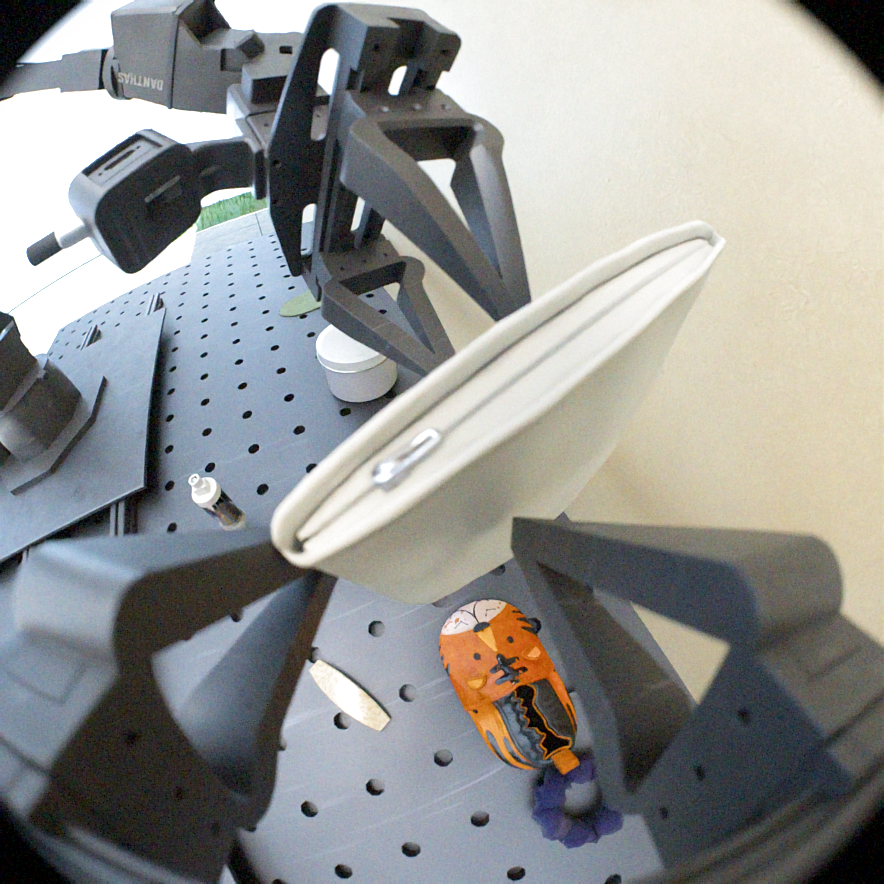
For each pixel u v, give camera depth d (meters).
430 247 0.096
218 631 0.231
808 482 0.171
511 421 0.061
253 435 0.345
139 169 0.077
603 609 0.070
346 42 0.063
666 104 0.148
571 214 0.279
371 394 0.361
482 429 0.066
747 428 0.209
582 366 0.065
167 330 0.477
